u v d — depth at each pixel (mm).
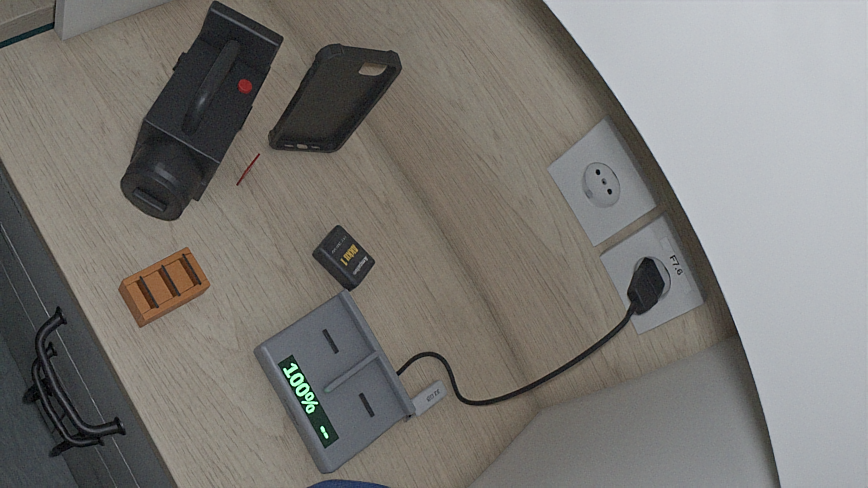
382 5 538
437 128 532
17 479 1345
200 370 523
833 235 62
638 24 125
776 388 87
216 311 545
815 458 63
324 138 604
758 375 96
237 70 554
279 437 495
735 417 182
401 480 470
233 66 546
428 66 513
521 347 498
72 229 581
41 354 634
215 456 491
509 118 441
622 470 265
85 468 1021
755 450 143
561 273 428
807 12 59
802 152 72
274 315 542
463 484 462
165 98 540
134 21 687
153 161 521
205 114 533
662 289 311
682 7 106
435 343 523
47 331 644
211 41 561
